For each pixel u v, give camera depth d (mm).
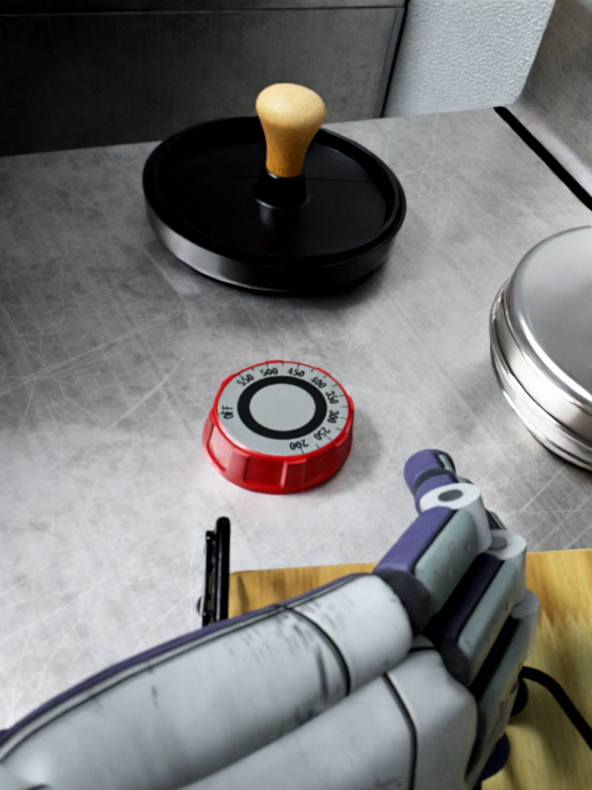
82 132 676
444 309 457
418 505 200
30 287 386
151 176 433
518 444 410
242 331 406
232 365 390
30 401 348
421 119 574
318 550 342
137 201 442
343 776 140
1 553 305
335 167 479
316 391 365
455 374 428
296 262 413
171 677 130
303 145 418
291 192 438
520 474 399
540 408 369
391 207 461
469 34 699
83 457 339
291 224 437
